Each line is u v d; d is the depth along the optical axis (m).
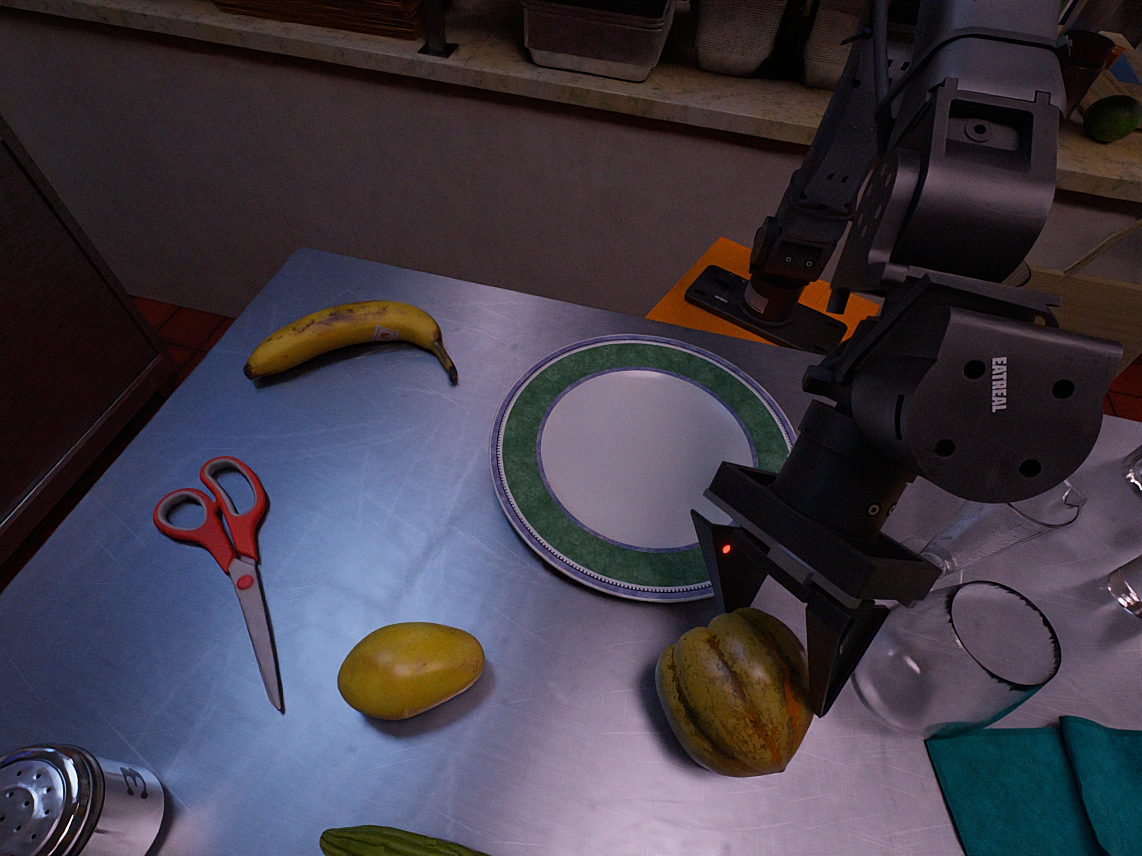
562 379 0.542
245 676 0.391
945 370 0.198
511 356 0.577
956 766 0.380
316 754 0.367
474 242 1.370
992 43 0.260
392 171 1.273
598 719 0.387
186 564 0.435
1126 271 1.061
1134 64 1.216
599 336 0.600
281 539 0.451
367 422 0.521
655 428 0.523
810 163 0.518
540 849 0.344
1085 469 0.532
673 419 0.530
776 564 0.286
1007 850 0.354
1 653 0.392
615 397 0.542
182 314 1.829
